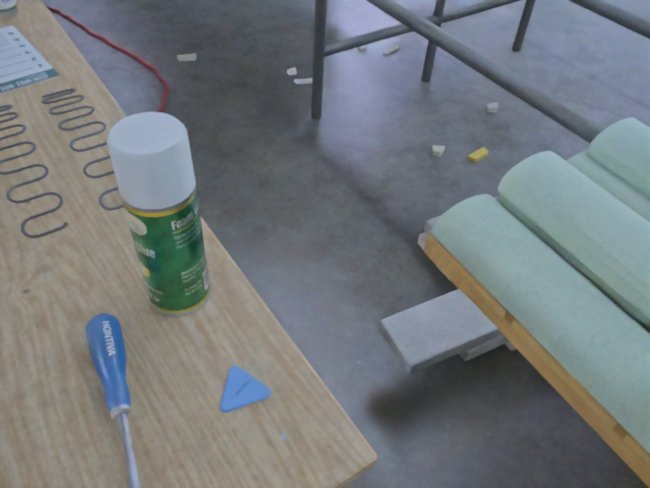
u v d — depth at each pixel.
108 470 0.479
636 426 0.522
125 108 2.242
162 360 0.554
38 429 0.500
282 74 2.481
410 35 2.797
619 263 0.595
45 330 0.571
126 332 0.575
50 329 0.573
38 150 0.769
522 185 0.677
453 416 1.398
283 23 2.819
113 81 2.374
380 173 2.040
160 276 0.546
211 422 0.513
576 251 0.630
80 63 0.930
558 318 0.582
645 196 0.713
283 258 1.732
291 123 2.228
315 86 2.147
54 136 0.792
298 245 1.773
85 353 0.555
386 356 1.508
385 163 2.081
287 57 2.586
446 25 2.893
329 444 0.504
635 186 0.721
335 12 2.934
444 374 1.479
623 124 0.753
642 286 0.578
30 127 0.804
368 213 1.891
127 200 0.485
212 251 0.657
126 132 0.465
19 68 0.909
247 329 0.584
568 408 1.428
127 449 0.478
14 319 0.579
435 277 1.709
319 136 2.177
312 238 1.797
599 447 1.361
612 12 1.685
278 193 1.938
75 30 2.663
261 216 1.855
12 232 0.662
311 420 0.519
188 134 2.144
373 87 2.443
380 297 1.646
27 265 0.629
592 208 0.635
